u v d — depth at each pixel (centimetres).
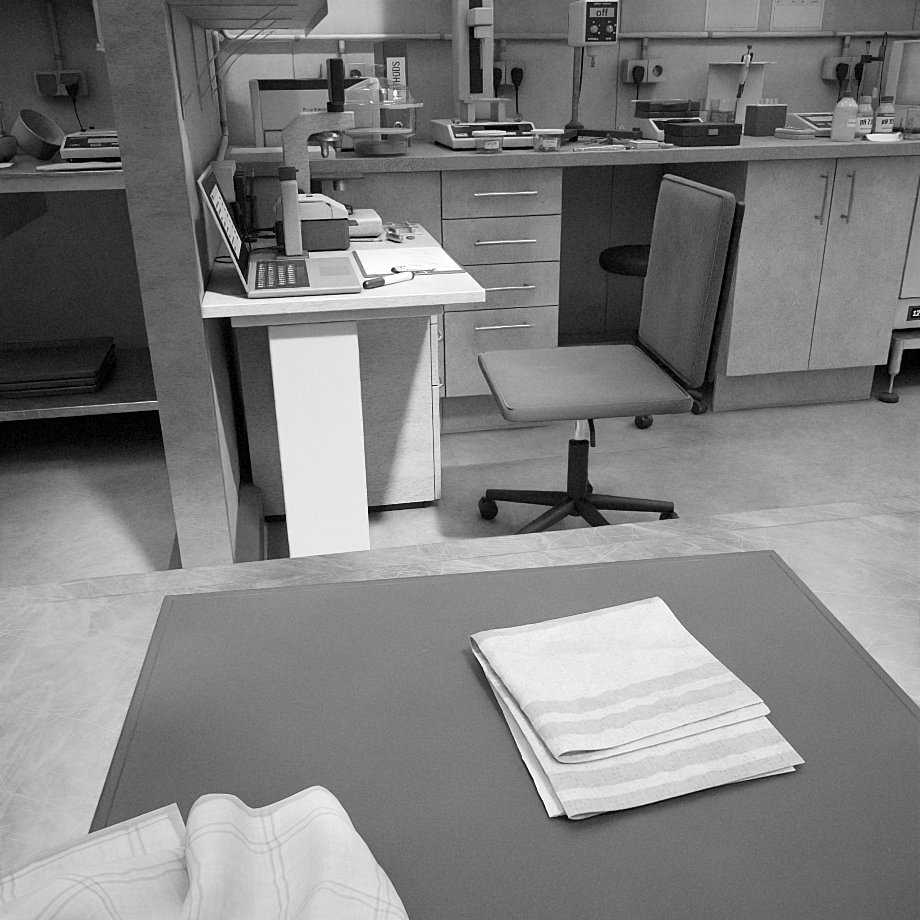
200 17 206.0
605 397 206.1
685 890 33.7
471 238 283.0
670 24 335.4
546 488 271.0
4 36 297.8
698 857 35.1
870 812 37.1
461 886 34.0
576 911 32.9
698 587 53.3
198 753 40.8
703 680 43.8
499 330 296.1
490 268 287.7
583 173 350.2
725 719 41.4
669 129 295.9
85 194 320.2
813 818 36.8
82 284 331.4
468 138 282.8
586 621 47.8
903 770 39.3
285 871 34.0
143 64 158.1
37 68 303.0
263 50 313.6
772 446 298.6
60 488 275.5
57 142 288.4
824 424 316.3
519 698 41.8
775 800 37.8
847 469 280.9
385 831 36.5
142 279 171.5
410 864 35.0
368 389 241.5
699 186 206.0
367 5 314.3
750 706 42.2
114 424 325.4
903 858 34.9
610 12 283.0
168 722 42.8
